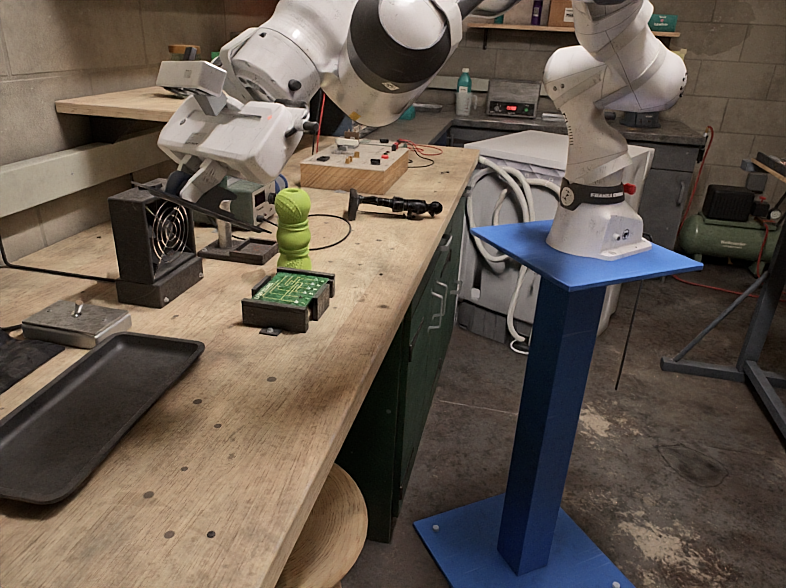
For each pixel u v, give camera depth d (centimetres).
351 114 67.7
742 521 180.0
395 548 165.0
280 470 62.4
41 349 80.6
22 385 74.4
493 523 173.2
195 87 54.4
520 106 344.1
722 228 360.8
